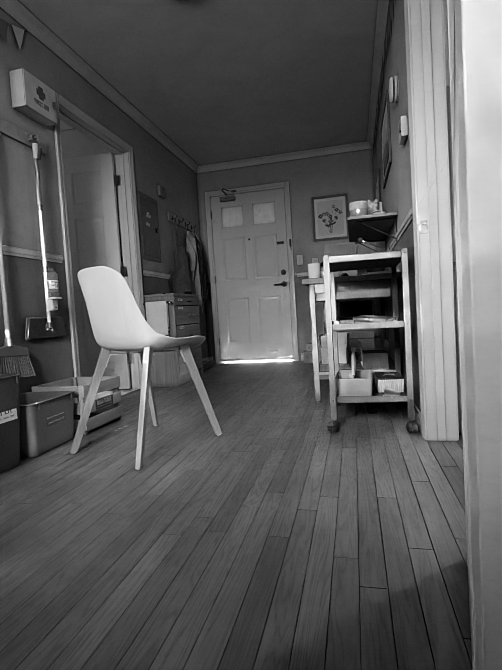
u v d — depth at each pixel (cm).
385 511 126.4
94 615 89.1
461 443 182.3
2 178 232.0
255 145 471.1
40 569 107.1
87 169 369.1
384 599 88.6
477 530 18.2
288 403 281.4
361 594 90.6
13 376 184.2
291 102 378.6
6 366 219.4
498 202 15.7
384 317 239.5
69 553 113.7
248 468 168.0
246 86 347.4
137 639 81.7
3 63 236.5
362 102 386.6
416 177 183.8
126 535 121.4
